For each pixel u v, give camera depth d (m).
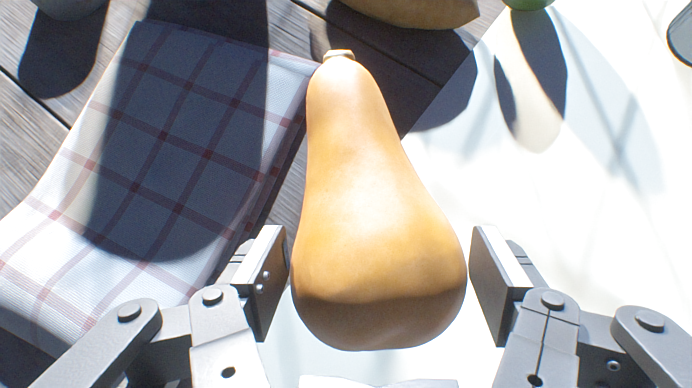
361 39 0.321
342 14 0.327
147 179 0.294
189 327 0.087
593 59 0.286
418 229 0.113
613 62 0.284
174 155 0.296
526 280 0.094
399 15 0.292
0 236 0.279
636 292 0.240
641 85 0.276
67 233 0.282
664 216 0.250
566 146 0.270
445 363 0.241
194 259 0.268
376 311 0.107
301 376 0.070
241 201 0.276
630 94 0.276
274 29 0.331
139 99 0.313
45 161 0.321
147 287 0.258
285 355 0.253
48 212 0.293
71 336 0.242
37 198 0.301
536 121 0.278
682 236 0.246
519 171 0.269
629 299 0.239
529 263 0.108
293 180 0.290
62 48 0.353
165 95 0.310
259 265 0.104
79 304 0.247
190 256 0.269
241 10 0.341
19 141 0.330
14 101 0.342
